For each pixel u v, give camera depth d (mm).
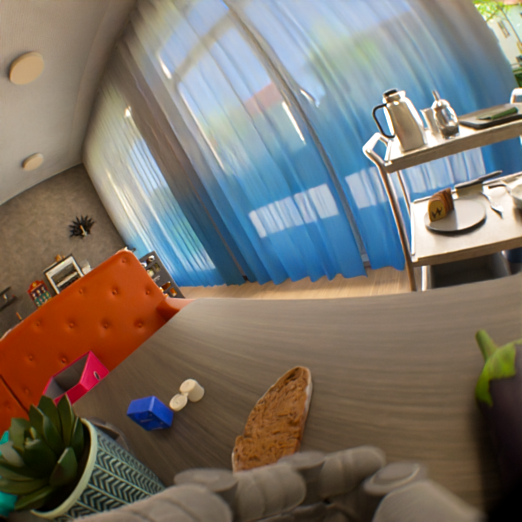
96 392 394
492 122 307
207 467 167
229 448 186
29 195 3180
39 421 107
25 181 2953
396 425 127
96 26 1280
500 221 445
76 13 949
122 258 1199
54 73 1494
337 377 217
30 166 2606
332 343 270
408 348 193
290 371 245
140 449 212
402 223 601
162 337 532
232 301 539
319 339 290
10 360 613
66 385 665
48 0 586
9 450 60
